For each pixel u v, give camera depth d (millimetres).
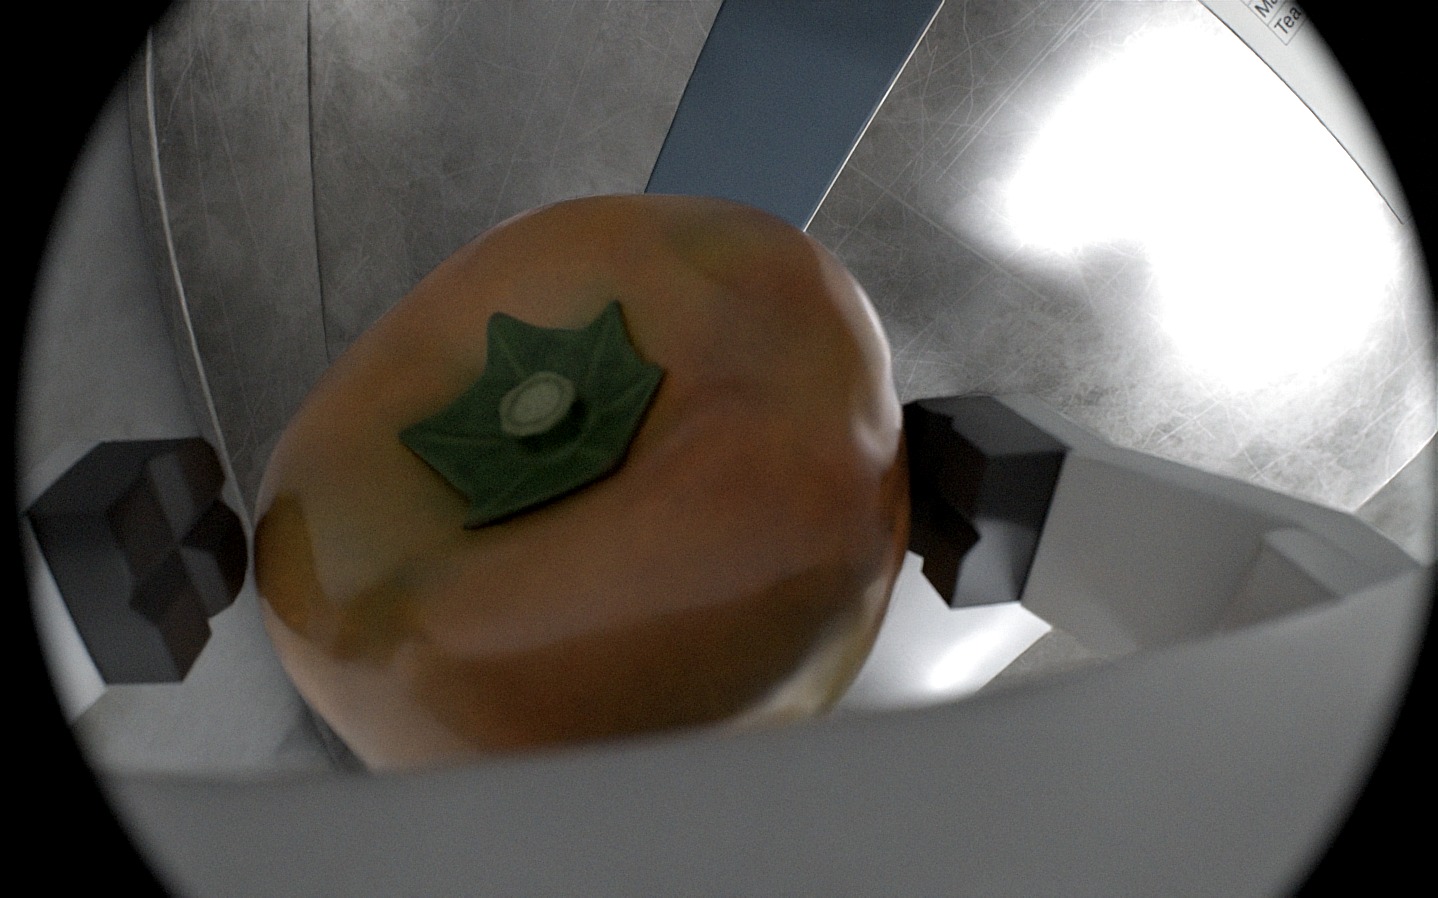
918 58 234
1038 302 282
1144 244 253
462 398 67
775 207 140
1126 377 292
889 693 289
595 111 280
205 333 312
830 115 125
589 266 70
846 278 64
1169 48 206
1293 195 221
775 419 51
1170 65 210
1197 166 228
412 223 344
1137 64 213
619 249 71
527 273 71
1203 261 249
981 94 236
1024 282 278
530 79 277
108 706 359
